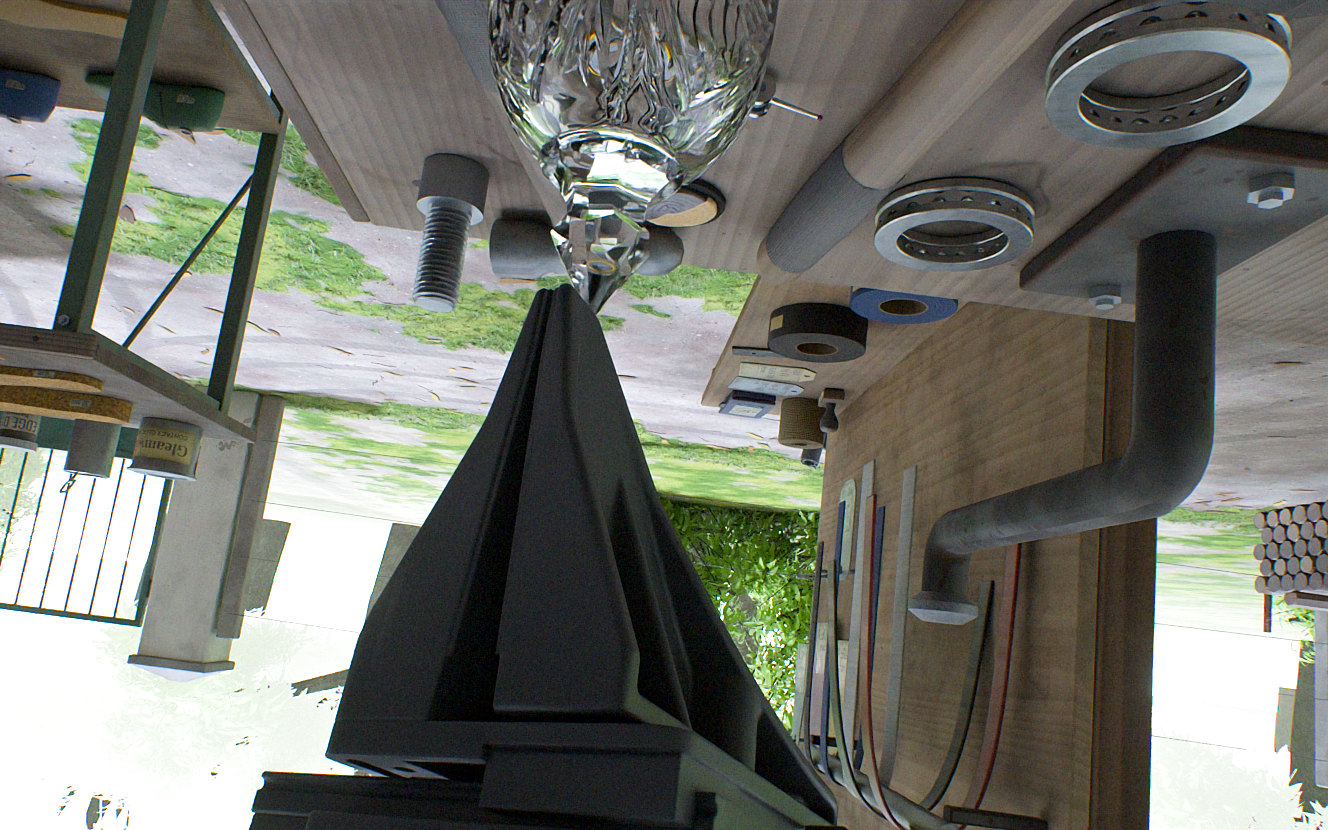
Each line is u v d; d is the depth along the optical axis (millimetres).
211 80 1562
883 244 416
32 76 1599
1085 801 693
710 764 122
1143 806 693
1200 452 360
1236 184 336
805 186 378
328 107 390
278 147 1734
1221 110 293
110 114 1234
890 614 1178
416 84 364
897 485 1218
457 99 371
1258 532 5593
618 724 121
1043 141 347
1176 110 307
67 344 1144
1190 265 371
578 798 120
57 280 3626
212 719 11802
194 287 3486
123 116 1234
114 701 14413
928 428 1124
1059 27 285
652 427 4876
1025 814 758
